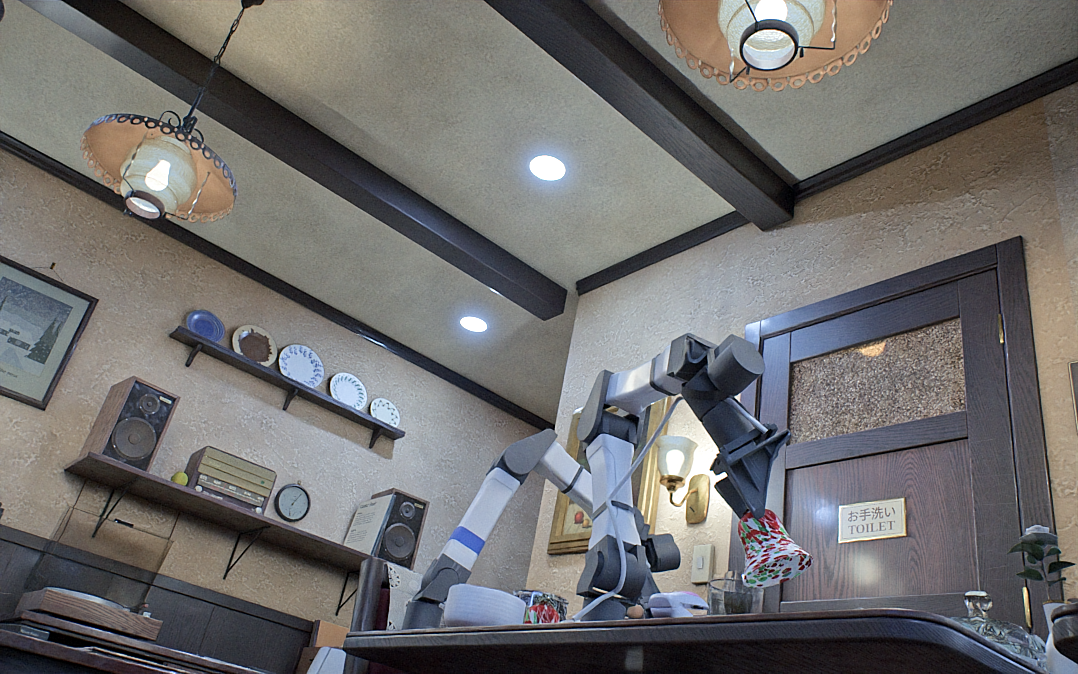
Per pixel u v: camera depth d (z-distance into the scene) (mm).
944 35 2556
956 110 2788
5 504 3498
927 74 2687
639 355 3507
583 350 3820
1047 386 2203
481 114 3198
